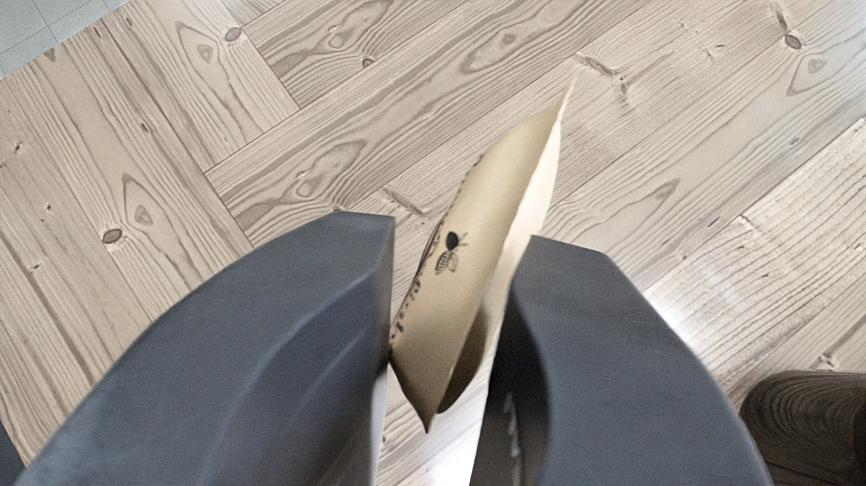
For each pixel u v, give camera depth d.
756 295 0.447
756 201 0.465
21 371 0.432
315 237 0.095
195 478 0.051
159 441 0.053
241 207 0.462
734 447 0.059
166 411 0.056
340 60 0.491
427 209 0.462
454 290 0.120
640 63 0.492
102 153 0.471
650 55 0.494
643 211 0.462
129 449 0.052
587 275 0.093
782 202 0.465
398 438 0.423
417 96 0.484
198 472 0.051
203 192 0.464
